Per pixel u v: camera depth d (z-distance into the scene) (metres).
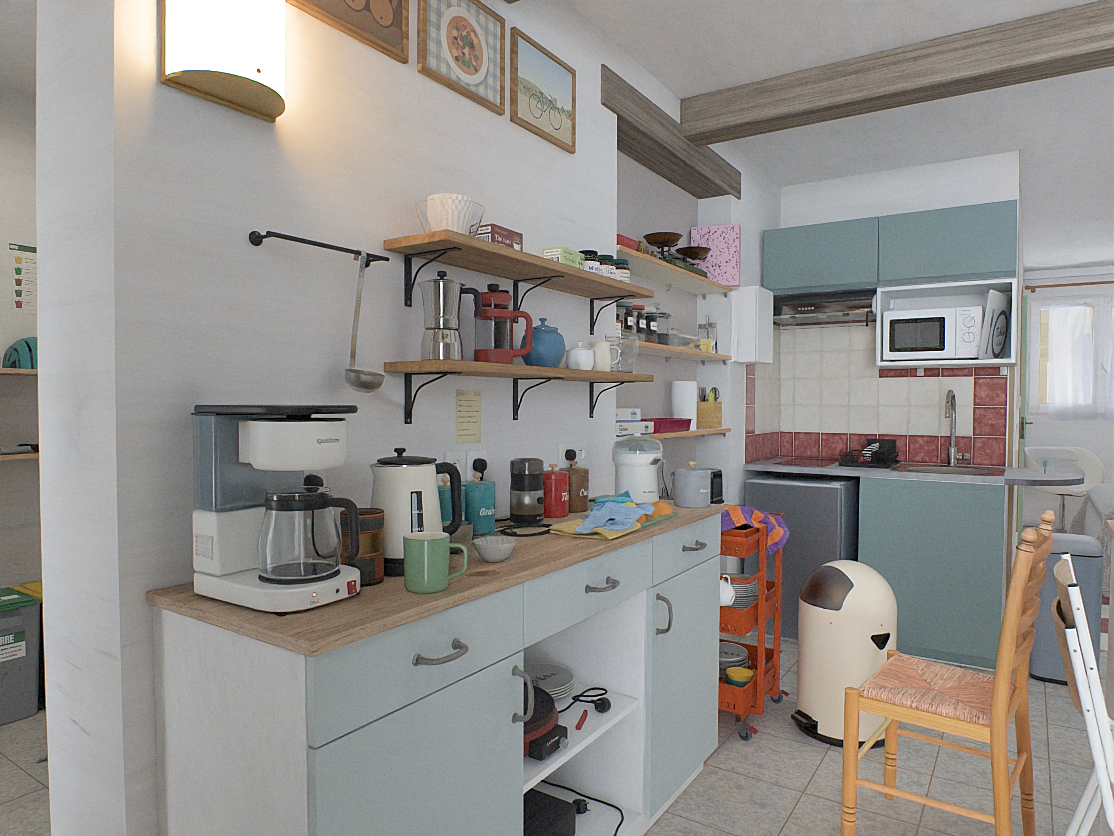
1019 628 1.687
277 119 1.443
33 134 3.014
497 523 1.963
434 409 1.846
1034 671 3.137
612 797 1.987
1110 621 1.857
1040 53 2.349
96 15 1.213
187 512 1.305
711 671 2.290
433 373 1.698
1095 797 1.609
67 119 1.281
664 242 3.111
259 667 1.077
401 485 1.383
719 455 3.680
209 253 1.330
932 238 3.519
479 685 1.314
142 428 1.235
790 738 2.599
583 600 1.617
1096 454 6.769
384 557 1.377
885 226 3.638
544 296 2.251
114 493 1.206
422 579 1.238
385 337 1.701
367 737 1.090
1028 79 2.482
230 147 1.360
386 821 1.126
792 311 3.807
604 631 1.989
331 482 1.577
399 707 1.146
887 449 3.858
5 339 2.950
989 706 1.773
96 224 1.223
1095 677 1.307
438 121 1.836
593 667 2.012
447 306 1.662
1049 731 2.636
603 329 2.564
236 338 1.380
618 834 1.840
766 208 4.100
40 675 2.819
